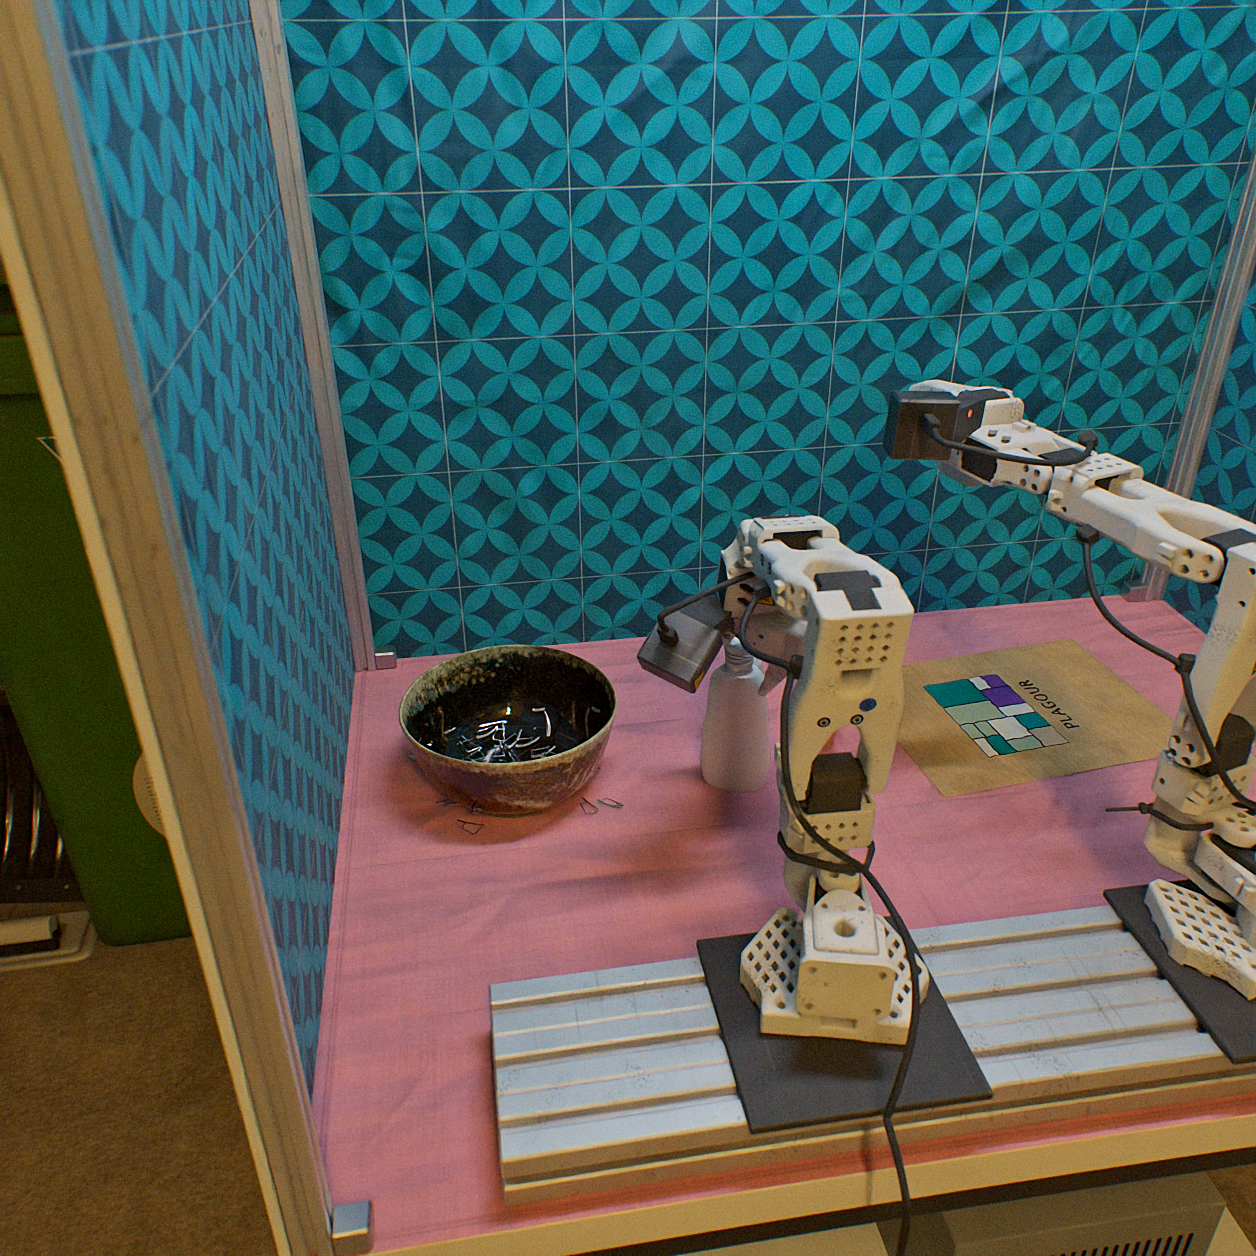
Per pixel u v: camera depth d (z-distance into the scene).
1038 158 0.955
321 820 0.779
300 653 0.750
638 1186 0.609
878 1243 1.129
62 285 0.330
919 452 0.753
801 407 1.031
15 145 0.309
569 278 0.938
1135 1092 0.642
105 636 1.499
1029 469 0.747
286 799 0.653
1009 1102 0.635
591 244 0.928
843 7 0.872
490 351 0.958
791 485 1.069
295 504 0.786
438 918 0.784
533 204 0.905
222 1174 1.448
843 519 1.097
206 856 0.438
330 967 0.746
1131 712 1.002
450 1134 0.637
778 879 0.817
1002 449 0.759
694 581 1.104
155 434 0.368
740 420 1.027
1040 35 0.907
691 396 1.008
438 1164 0.621
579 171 0.898
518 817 0.880
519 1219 0.593
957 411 0.740
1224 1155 0.684
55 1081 1.574
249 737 0.565
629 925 0.777
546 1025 0.653
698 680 0.725
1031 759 0.942
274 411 0.732
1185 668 0.658
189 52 0.575
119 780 1.621
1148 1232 0.975
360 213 0.887
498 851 0.845
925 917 0.783
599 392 0.992
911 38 0.891
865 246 0.967
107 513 0.364
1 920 1.846
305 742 0.739
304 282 0.891
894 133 0.925
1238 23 0.929
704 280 0.958
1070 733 0.974
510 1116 0.601
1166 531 0.658
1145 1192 0.979
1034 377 1.056
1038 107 0.934
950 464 0.832
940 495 1.102
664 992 0.674
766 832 0.863
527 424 0.995
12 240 0.321
